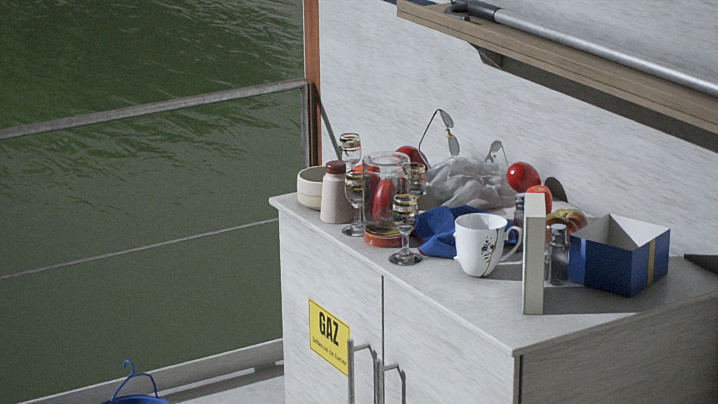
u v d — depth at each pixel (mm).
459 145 3176
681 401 2518
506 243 2657
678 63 2524
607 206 2771
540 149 2924
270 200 2918
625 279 2434
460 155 3180
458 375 2448
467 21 2804
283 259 2949
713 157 2491
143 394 3721
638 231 2546
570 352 2349
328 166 2760
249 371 3872
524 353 2284
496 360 2338
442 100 3201
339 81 3584
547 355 2325
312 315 2881
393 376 2643
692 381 2517
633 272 2428
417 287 2499
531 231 2339
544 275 2537
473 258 2504
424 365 2540
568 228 2629
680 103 2312
